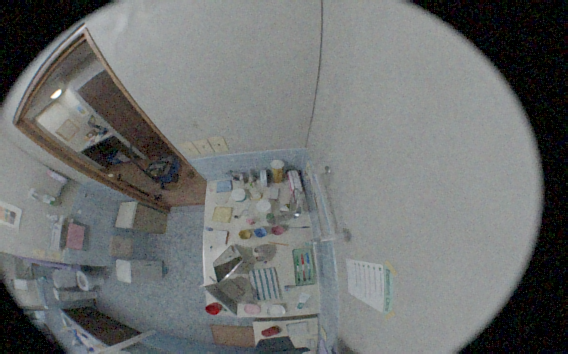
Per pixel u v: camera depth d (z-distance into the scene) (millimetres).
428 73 60
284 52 263
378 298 196
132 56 181
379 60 115
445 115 74
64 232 608
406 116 135
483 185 50
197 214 1834
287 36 205
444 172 101
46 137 327
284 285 674
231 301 596
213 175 964
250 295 658
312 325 551
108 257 1005
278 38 214
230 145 693
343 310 335
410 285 131
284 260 745
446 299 56
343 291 372
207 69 306
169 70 279
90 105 1022
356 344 176
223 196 969
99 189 1001
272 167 793
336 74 254
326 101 371
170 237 1706
